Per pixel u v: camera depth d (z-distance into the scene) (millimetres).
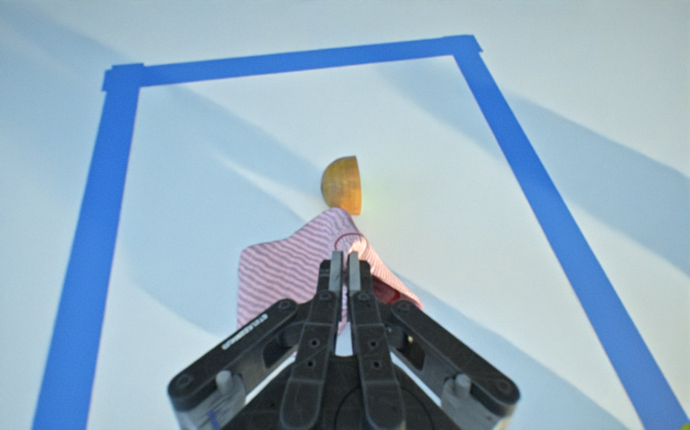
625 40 470
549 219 327
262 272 277
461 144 369
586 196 342
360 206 286
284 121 374
